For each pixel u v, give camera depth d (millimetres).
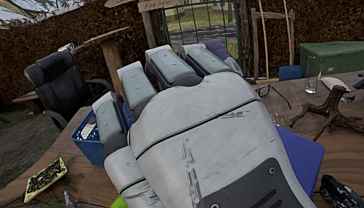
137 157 56
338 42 1741
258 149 54
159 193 50
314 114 453
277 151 55
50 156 481
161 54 97
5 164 1508
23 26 2099
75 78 1334
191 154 52
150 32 1972
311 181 188
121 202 276
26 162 1466
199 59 93
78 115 737
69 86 1286
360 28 1991
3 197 371
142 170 55
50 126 2129
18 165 1449
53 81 1137
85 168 428
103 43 1717
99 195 340
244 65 2368
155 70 94
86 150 400
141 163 55
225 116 60
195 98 63
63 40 2316
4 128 2335
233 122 59
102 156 402
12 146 1795
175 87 68
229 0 1932
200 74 92
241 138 56
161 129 56
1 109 3332
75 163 447
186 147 53
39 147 1676
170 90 67
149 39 2017
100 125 71
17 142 1861
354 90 512
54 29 2171
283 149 59
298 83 649
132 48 2414
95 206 309
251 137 56
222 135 56
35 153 1580
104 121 72
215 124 58
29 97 2321
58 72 1182
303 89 599
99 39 1492
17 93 2951
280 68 1969
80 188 357
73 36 2398
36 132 2025
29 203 319
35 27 2175
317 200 243
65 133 610
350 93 499
